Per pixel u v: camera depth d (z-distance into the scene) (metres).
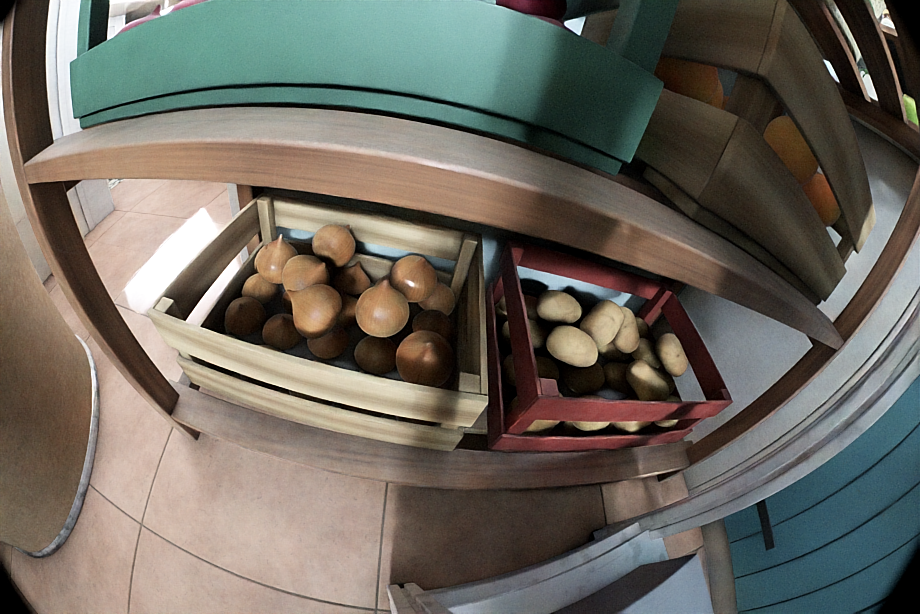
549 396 0.293
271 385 0.337
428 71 0.107
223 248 0.364
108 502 0.186
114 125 0.084
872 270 0.124
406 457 0.366
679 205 0.152
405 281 0.419
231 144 0.075
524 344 0.355
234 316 0.370
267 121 0.091
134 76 0.074
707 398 0.401
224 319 0.398
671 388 0.463
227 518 0.288
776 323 0.365
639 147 0.189
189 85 0.091
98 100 0.071
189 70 0.086
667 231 0.103
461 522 0.393
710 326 0.547
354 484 0.400
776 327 0.364
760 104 0.088
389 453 0.364
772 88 0.075
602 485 0.475
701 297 0.588
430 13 0.088
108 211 0.628
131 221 0.648
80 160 0.059
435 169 0.086
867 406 0.068
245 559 0.255
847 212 0.110
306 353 0.390
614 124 0.119
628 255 0.105
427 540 0.362
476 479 0.363
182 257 0.618
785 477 0.134
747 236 0.143
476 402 0.273
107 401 0.300
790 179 0.108
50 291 0.337
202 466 0.327
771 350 0.368
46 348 0.163
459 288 0.537
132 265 0.537
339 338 0.404
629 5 0.084
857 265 0.180
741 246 0.155
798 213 0.124
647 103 0.109
